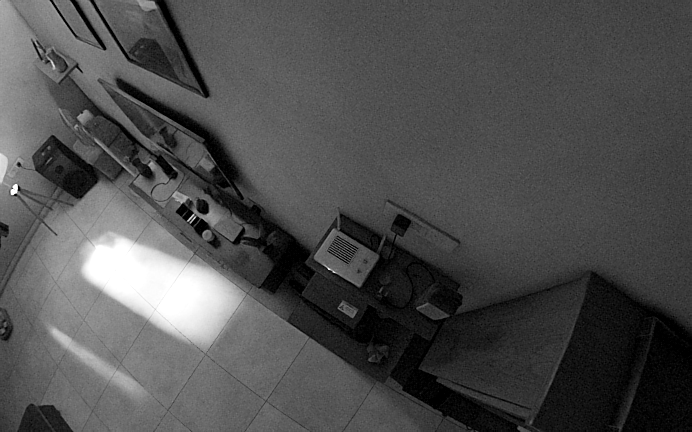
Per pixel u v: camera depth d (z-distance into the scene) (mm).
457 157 536
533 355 596
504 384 637
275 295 2441
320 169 928
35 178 2466
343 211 1119
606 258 477
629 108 259
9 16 1371
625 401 409
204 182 2242
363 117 599
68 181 2535
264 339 2323
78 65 1681
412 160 627
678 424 374
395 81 470
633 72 225
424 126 521
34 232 2690
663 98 216
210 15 560
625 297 507
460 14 311
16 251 2526
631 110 259
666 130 238
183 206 2102
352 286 1063
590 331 490
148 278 2503
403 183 724
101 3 719
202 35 642
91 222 2709
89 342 2296
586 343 483
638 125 264
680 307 402
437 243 864
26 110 2041
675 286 383
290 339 2321
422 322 1013
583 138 338
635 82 231
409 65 426
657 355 448
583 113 311
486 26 304
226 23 560
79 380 2166
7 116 1870
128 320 2374
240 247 2061
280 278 2313
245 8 494
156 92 1196
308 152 876
